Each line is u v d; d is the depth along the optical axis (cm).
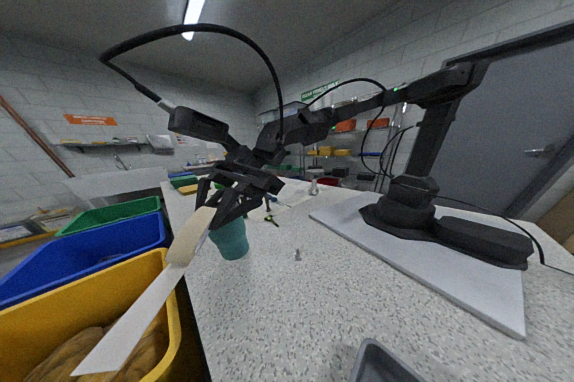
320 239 35.6
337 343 17.0
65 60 158.1
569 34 93.4
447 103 24.8
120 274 44.4
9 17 122.2
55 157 168.2
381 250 29.3
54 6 115.3
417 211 32.4
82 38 147.9
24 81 146.2
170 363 23.2
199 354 39.3
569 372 14.0
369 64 158.3
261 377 14.8
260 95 300.4
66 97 164.8
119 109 194.4
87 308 40.9
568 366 14.4
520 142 120.9
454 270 24.1
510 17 97.3
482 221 37.3
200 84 249.0
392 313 19.6
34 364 35.8
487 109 125.7
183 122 11.5
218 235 25.5
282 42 169.3
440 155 157.7
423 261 26.1
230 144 16.0
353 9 132.2
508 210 138.5
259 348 16.9
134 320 9.4
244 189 15.2
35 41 144.3
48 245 57.0
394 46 139.9
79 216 82.2
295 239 36.1
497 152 130.9
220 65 208.8
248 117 329.6
